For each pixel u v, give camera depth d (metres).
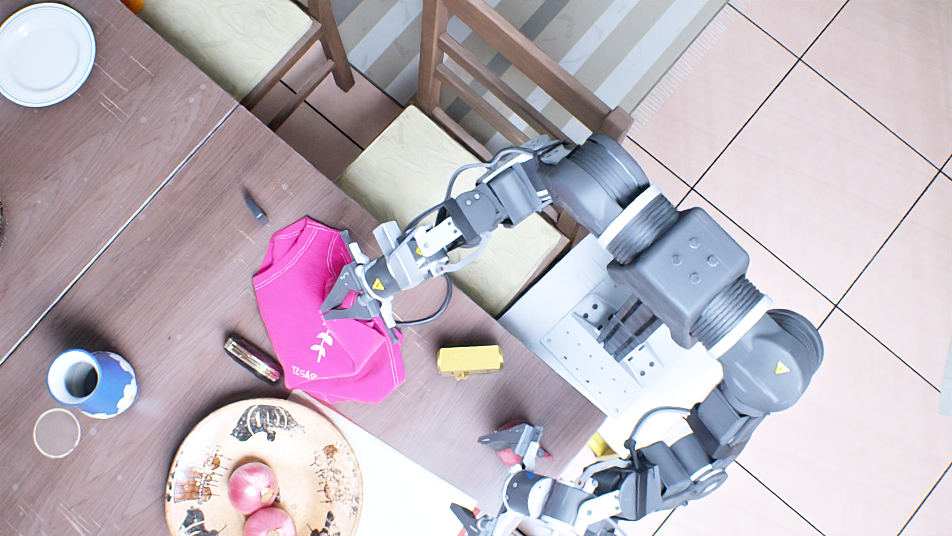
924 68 2.647
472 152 2.201
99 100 1.842
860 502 2.439
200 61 2.166
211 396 1.740
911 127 2.617
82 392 1.686
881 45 2.660
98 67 1.854
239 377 1.746
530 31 2.664
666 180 2.593
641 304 1.530
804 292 2.537
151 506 1.706
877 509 2.436
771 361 1.283
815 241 2.561
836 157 2.602
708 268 1.290
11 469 1.718
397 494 1.707
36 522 1.701
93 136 1.829
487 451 1.721
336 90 2.643
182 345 1.757
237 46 2.169
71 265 1.785
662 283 1.288
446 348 1.658
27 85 1.842
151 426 1.731
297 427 1.669
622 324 1.725
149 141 1.826
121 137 1.828
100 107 1.839
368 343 1.681
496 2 2.680
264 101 2.639
